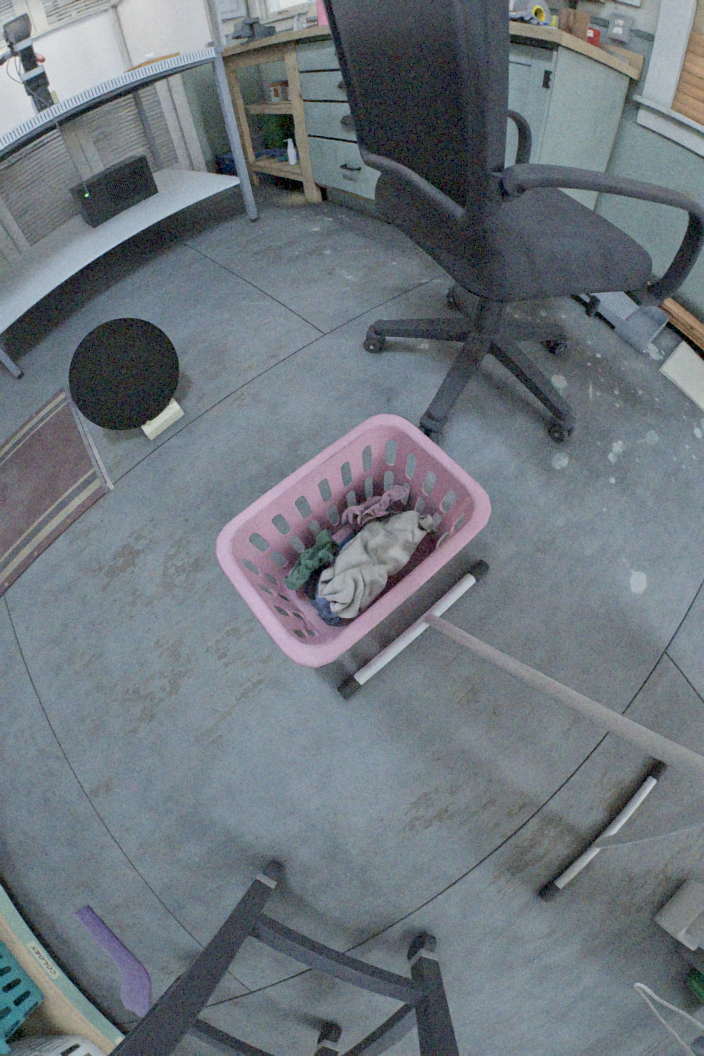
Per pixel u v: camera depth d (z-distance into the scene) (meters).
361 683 0.685
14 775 0.618
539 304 1.088
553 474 0.844
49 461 0.957
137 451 0.941
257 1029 0.366
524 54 0.395
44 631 0.765
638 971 0.341
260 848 0.583
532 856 0.540
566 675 0.677
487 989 0.405
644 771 0.576
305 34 0.598
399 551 0.672
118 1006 0.349
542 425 0.897
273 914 0.521
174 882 0.544
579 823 0.555
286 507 0.641
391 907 0.522
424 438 0.636
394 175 0.446
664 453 0.853
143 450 0.940
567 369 0.970
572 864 0.512
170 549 0.828
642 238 0.943
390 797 0.617
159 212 1.167
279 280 1.190
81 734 0.671
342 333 1.052
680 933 0.311
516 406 0.922
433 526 0.713
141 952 0.452
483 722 0.659
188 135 1.511
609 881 0.485
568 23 0.259
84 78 0.742
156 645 0.747
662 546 0.758
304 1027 0.376
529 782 0.604
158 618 0.769
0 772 0.617
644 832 0.234
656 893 0.442
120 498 0.889
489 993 0.398
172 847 0.579
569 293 0.501
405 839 0.581
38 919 0.446
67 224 1.386
